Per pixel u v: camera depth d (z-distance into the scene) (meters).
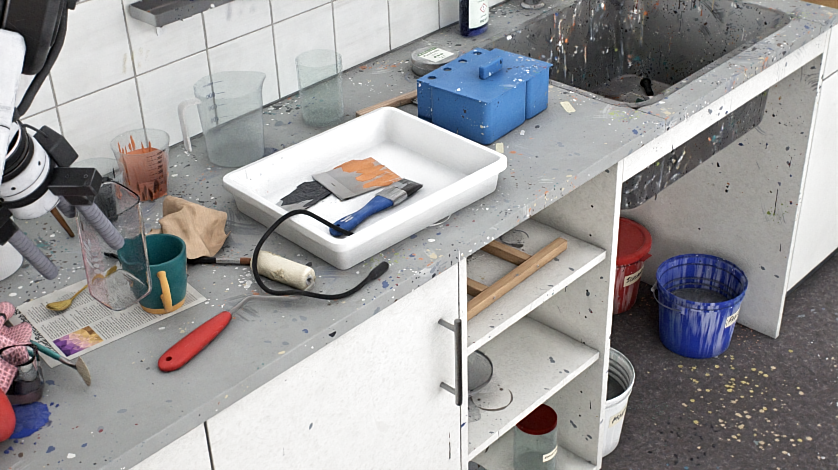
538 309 2.381
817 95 2.643
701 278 3.037
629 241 3.070
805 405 2.782
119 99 1.951
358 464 1.795
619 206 2.130
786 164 2.767
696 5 2.656
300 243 1.762
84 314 1.633
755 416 2.754
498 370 2.261
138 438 1.408
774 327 2.991
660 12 2.730
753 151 2.816
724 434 2.703
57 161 1.141
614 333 3.048
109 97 1.934
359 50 2.342
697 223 3.027
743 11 2.579
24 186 1.099
